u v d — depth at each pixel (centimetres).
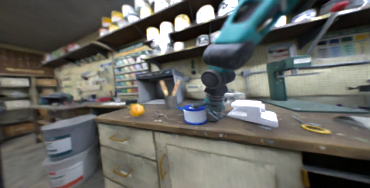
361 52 54.3
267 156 22.4
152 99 98.6
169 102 56.3
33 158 102.1
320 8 55.8
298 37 63.3
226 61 15.3
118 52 133.2
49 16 121.5
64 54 142.7
